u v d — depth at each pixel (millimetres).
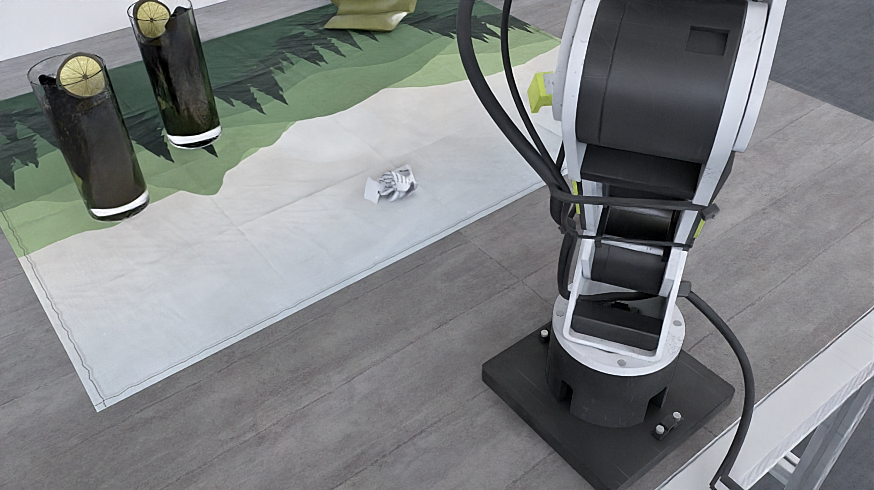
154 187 803
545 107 921
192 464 542
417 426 564
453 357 615
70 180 815
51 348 630
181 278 693
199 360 617
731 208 762
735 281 680
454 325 643
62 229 751
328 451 548
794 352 615
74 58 670
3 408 584
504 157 838
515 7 1155
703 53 235
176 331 641
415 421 567
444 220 752
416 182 778
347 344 628
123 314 658
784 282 678
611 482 508
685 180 296
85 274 699
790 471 1176
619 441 533
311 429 563
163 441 558
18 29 1029
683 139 248
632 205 312
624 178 302
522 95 945
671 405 557
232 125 899
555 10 1144
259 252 719
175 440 558
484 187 795
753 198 774
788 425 564
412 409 576
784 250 711
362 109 924
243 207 774
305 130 888
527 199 779
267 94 956
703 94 236
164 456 548
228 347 627
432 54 1036
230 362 615
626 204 311
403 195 785
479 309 657
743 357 530
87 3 1065
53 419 575
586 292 546
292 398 586
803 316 645
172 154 852
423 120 902
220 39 1080
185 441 557
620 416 533
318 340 632
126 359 618
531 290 674
